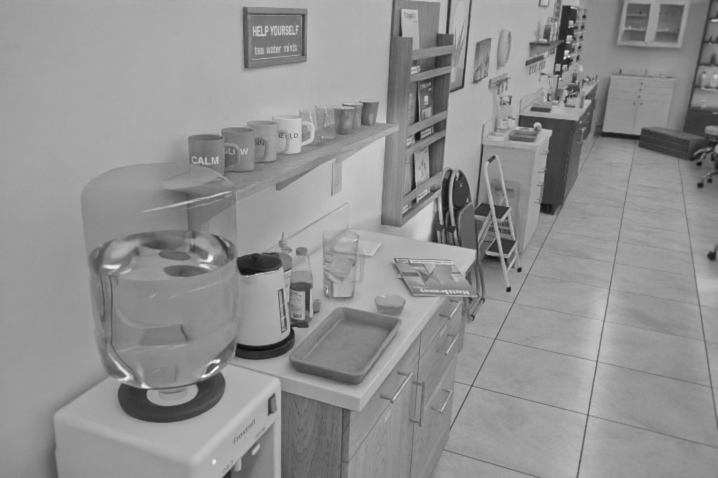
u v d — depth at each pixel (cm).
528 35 562.2
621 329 384.4
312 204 226.2
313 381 150.6
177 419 123.4
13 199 115.5
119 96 134.7
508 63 502.4
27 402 125.8
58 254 126.7
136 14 135.4
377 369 156.7
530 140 451.4
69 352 133.6
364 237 246.0
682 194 685.4
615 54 975.9
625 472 264.2
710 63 931.2
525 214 461.7
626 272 470.4
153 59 142.1
